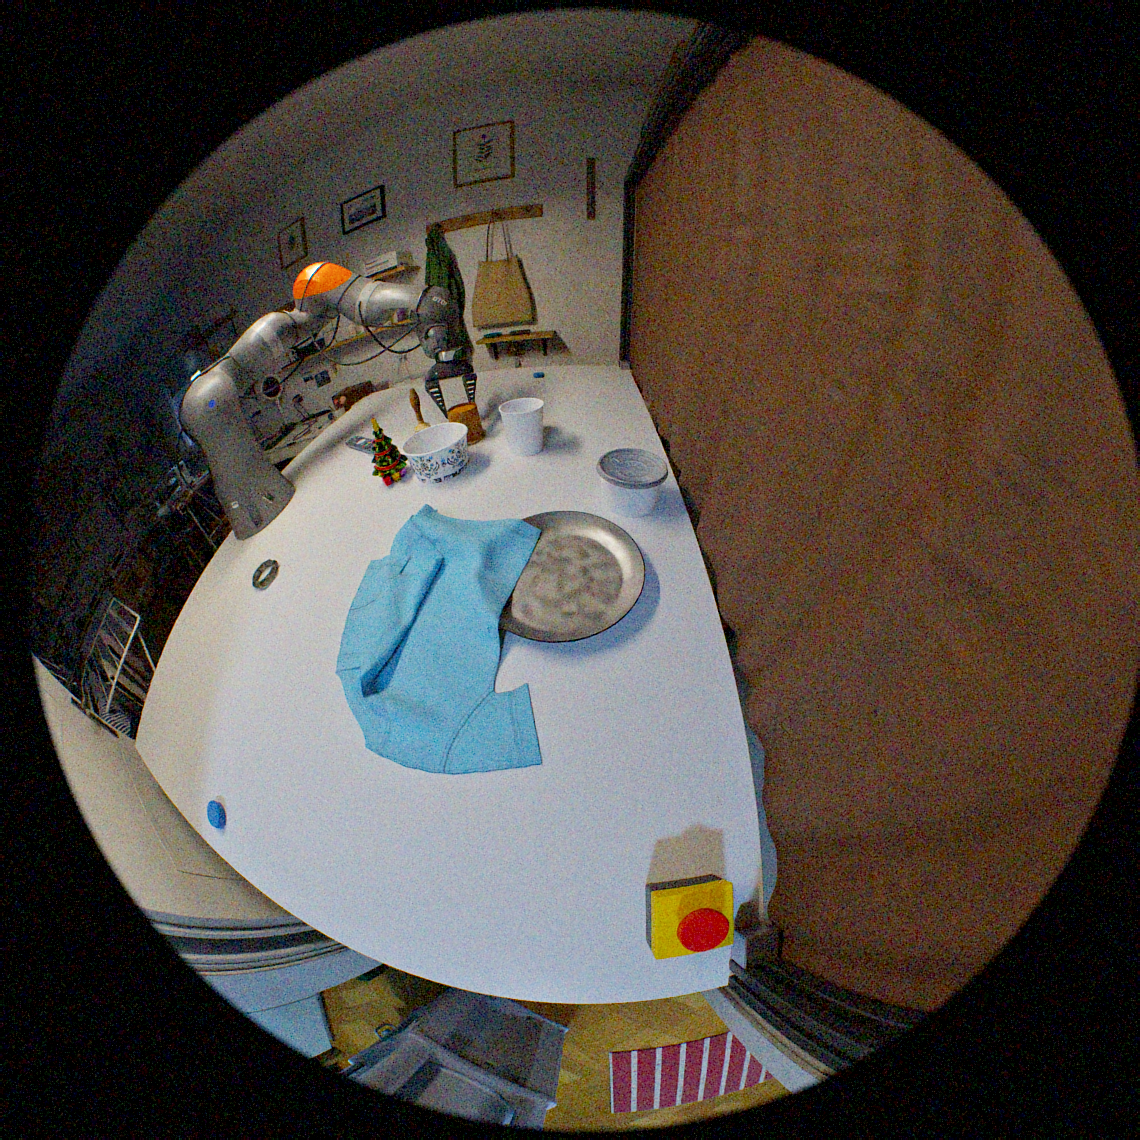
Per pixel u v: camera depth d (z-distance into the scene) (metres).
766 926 0.143
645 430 0.766
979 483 0.069
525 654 0.376
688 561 0.474
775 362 0.245
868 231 0.070
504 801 0.264
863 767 0.138
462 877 0.204
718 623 0.402
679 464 0.640
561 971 0.138
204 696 0.265
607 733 0.315
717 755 0.292
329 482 0.665
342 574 0.457
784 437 0.247
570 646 0.384
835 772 0.165
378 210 0.735
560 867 0.221
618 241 1.103
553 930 0.173
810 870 0.153
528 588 0.438
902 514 0.133
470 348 1.552
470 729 0.311
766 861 0.403
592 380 1.059
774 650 0.293
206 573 0.456
